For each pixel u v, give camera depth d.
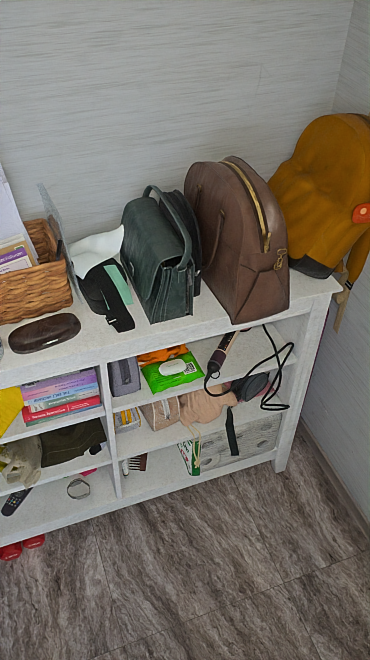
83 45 1.147
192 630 1.589
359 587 1.685
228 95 1.335
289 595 1.664
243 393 1.681
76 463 1.552
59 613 1.615
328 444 1.924
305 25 1.287
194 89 1.295
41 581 1.679
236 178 1.161
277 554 1.754
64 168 1.311
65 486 1.739
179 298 1.235
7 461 1.486
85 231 1.447
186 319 1.282
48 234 1.281
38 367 1.214
